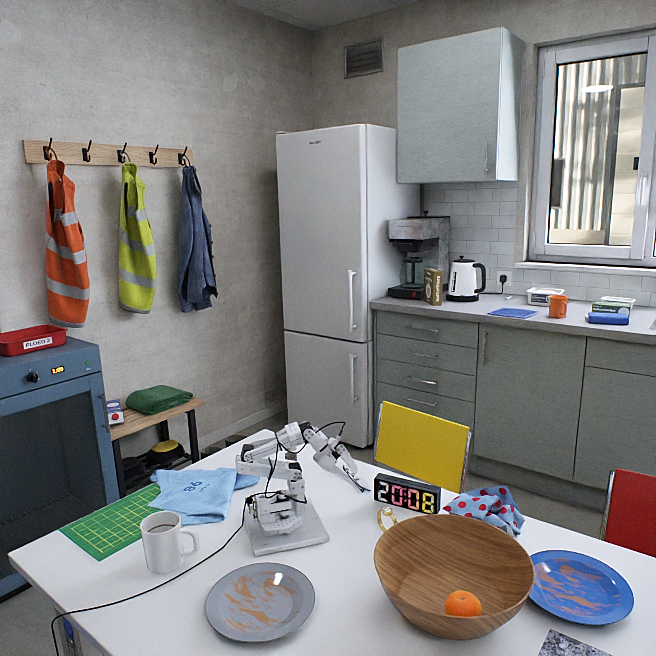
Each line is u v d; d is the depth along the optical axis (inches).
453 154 108.03
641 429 87.06
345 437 123.79
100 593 38.94
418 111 110.85
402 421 67.46
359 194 108.07
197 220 110.33
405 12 121.44
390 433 68.77
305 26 134.58
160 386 111.36
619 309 93.54
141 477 113.53
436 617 32.00
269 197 134.32
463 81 103.67
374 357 118.72
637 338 83.42
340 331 118.37
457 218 123.73
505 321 96.60
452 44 103.48
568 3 100.50
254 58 124.39
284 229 122.70
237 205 126.20
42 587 39.60
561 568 40.00
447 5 115.12
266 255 136.12
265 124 129.99
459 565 40.86
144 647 33.98
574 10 100.13
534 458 99.89
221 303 126.12
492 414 103.56
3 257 86.75
